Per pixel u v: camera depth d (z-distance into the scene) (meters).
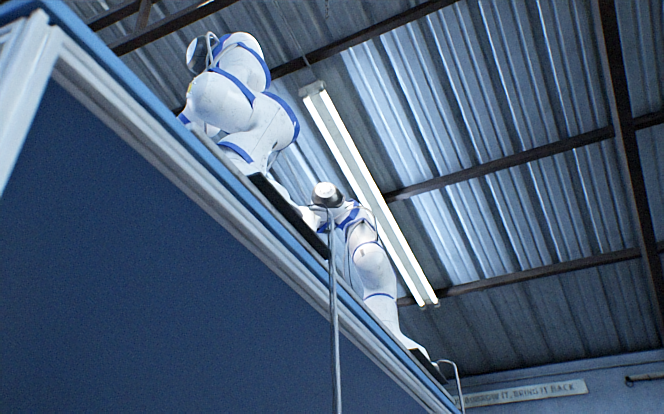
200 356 1.332
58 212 0.861
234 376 1.443
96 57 0.630
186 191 0.771
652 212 4.409
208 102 1.165
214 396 1.561
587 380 5.468
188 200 0.842
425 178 4.399
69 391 1.489
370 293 1.814
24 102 0.528
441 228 4.721
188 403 1.602
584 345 5.557
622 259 4.641
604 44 3.321
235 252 0.963
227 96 1.173
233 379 1.460
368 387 1.526
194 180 0.752
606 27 3.250
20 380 1.413
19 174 0.789
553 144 4.058
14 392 1.478
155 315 1.152
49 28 0.595
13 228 0.893
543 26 3.557
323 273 1.048
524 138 4.080
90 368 1.369
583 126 3.978
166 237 0.921
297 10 3.625
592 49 3.620
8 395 1.493
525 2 3.476
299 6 3.603
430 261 4.990
